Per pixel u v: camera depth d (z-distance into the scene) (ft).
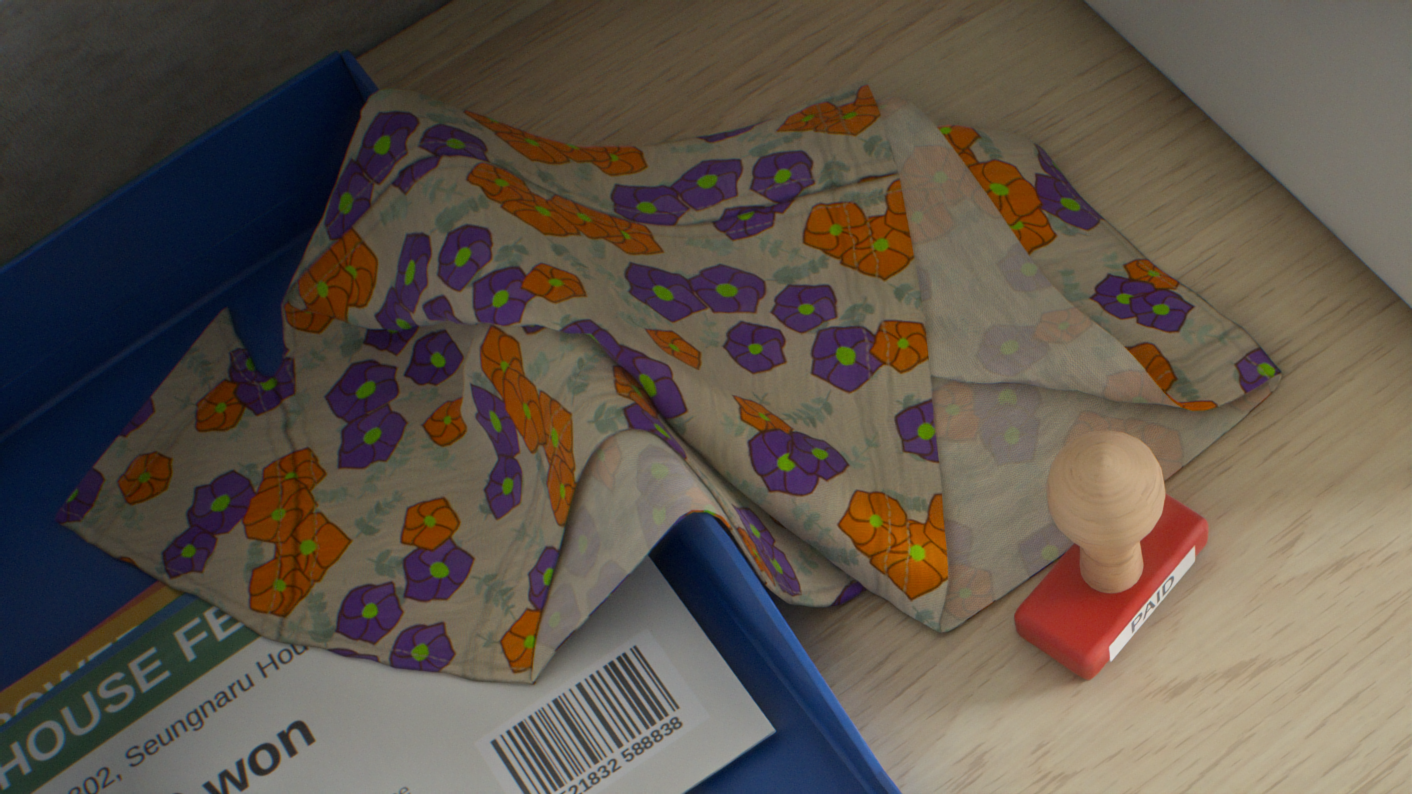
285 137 1.995
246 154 1.977
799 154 2.024
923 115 2.039
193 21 2.059
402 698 1.857
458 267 1.824
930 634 1.891
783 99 2.164
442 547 1.912
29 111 2.000
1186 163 2.101
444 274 1.832
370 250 1.923
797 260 1.990
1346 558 1.904
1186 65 2.050
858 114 2.056
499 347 1.829
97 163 2.112
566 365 1.774
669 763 1.818
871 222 2.000
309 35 2.178
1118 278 2.025
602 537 1.808
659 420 1.793
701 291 1.935
